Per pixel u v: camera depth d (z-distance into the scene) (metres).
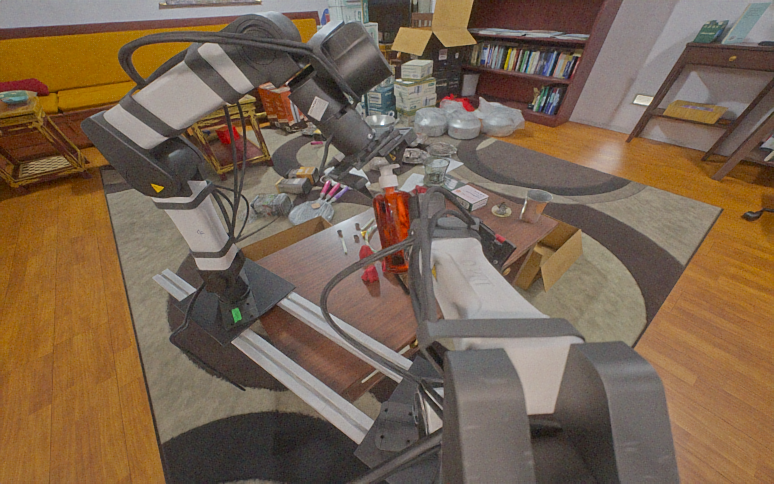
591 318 1.227
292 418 0.963
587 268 1.447
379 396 1.009
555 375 0.152
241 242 1.670
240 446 0.906
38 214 1.962
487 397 0.120
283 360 0.554
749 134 2.222
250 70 0.297
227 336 0.590
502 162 2.370
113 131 0.332
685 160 2.332
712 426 0.922
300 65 0.299
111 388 1.061
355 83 0.316
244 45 0.255
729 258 1.486
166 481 0.849
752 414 0.945
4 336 1.240
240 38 0.253
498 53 3.096
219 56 0.287
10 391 1.061
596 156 2.428
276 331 0.645
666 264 1.455
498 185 2.090
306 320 0.632
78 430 0.958
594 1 2.475
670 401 0.981
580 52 2.556
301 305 0.660
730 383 1.020
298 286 0.744
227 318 0.613
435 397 0.225
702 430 0.915
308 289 0.736
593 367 0.128
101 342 1.206
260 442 0.913
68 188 2.231
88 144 2.855
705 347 1.124
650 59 2.416
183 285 0.707
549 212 1.820
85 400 1.031
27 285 1.464
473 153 2.516
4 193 2.196
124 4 2.962
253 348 0.575
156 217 1.886
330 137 0.359
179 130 0.354
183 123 0.346
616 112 2.770
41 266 1.568
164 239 1.709
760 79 2.055
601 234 1.645
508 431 0.118
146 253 1.617
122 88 2.991
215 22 3.412
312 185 2.157
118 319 1.292
